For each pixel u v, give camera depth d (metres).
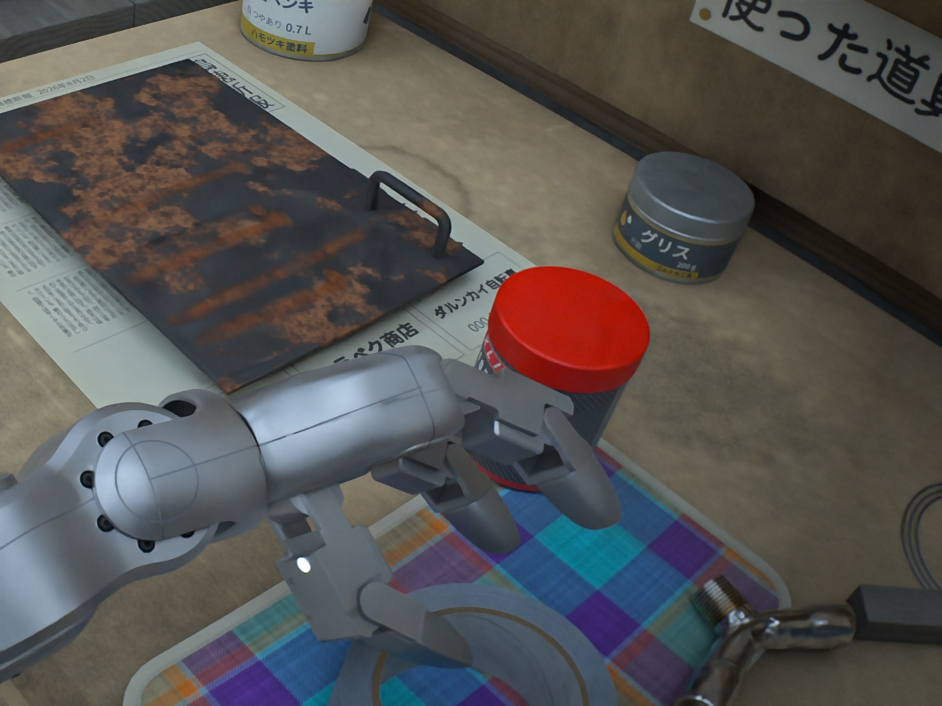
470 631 0.419
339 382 0.353
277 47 0.886
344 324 0.591
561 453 0.382
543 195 0.749
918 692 0.420
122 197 0.674
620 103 0.799
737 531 0.506
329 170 0.716
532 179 0.765
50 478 0.307
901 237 0.643
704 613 0.448
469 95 0.861
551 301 0.499
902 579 0.478
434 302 0.645
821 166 0.678
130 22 1.007
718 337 0.633
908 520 0.511
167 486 0.315
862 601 0.449
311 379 0.357
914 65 0.602
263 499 0.332
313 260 0.636
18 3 0.983
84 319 0.610
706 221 0.643
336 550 0.351
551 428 0.382
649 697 0.423
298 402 0.350
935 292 0.631
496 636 0.416
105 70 0.849
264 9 0.876
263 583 0.472
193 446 0.326
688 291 0.669
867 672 0.432
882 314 0.660
